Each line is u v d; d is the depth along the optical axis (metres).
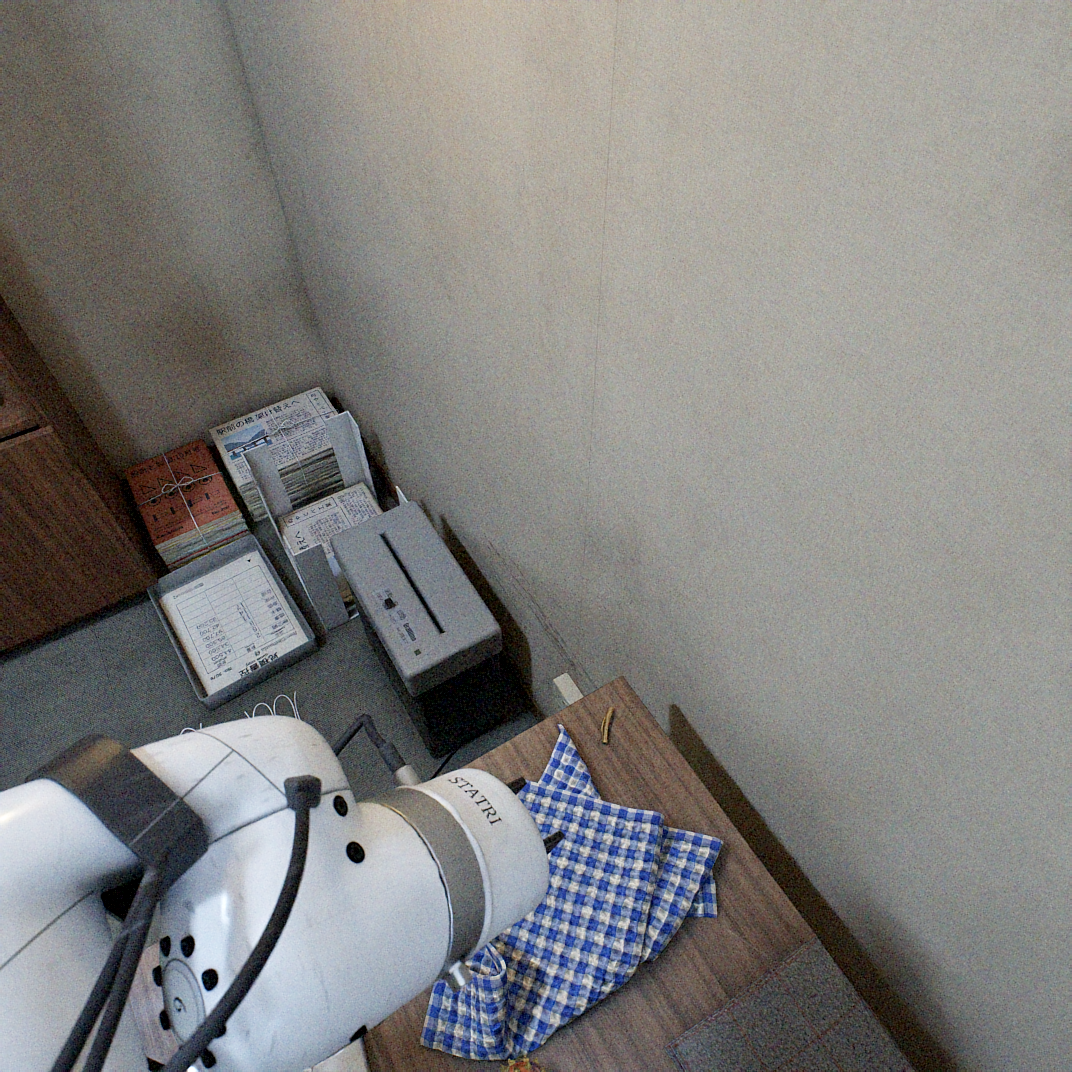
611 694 0.801
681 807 0.731
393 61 0.820
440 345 1.087
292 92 1.197
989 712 0.465
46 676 1.619
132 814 0.249
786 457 0.530
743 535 0.618
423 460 1.474
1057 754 0.433
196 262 1.608
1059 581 0.386
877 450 0.455
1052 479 0.366
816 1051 0.606
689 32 0.445
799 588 0.582
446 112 0.761
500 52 0.629
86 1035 0.213
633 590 0.858
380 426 1.693
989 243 0.344
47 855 0.235
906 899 0.635
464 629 1.270
